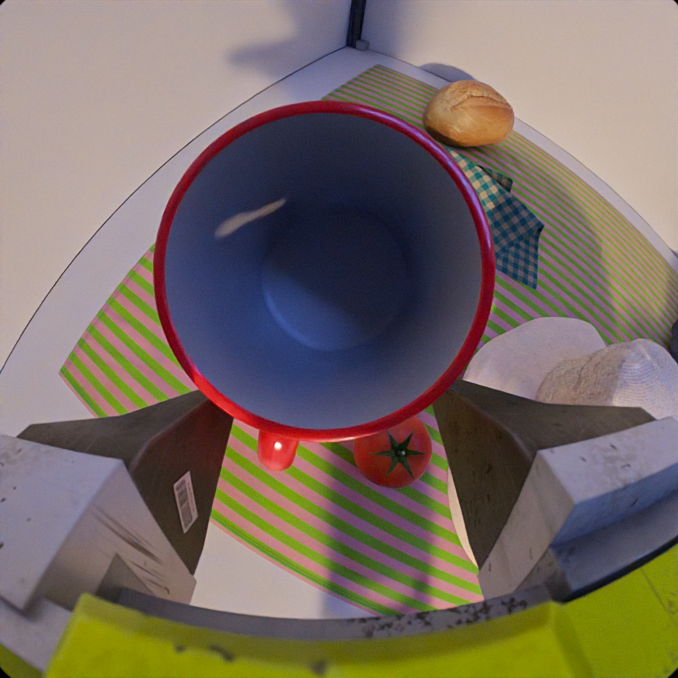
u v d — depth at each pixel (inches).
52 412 8.73
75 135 7.37
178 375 9.68
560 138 15.21
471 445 2.52
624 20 6.36
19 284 8.37
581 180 14.87
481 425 2.33
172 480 2.08
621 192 14.93
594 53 9.15
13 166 5.82
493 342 10.65
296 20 11.91
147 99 9.07
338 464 9.34
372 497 9.11
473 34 12.59
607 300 12.25
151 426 2.15
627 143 12.06
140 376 9.52
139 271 10.62
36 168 6.71
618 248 13.51
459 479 2.75
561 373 8.45
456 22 12.40
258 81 13.61
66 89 5.85
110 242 10.93
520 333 10.84
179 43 8.21
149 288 10.46
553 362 9.33
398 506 9.07
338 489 9.11
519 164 14.31
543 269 12.24
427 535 8.83
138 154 10.63
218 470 3.03
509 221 12.02
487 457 2.19
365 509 8.98
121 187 10.92
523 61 12.38
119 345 9.74
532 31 10.37
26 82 4.42
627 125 11.18
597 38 8.29
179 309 2.80
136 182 11.53
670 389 5.23
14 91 4.26
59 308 9.90
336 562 8.39
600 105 11.49
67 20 4.04
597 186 15.06
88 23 4.71
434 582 8.32
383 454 7.83
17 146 5.55
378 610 7.92
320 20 13.18
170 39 7.75
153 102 9.43
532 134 15.66
